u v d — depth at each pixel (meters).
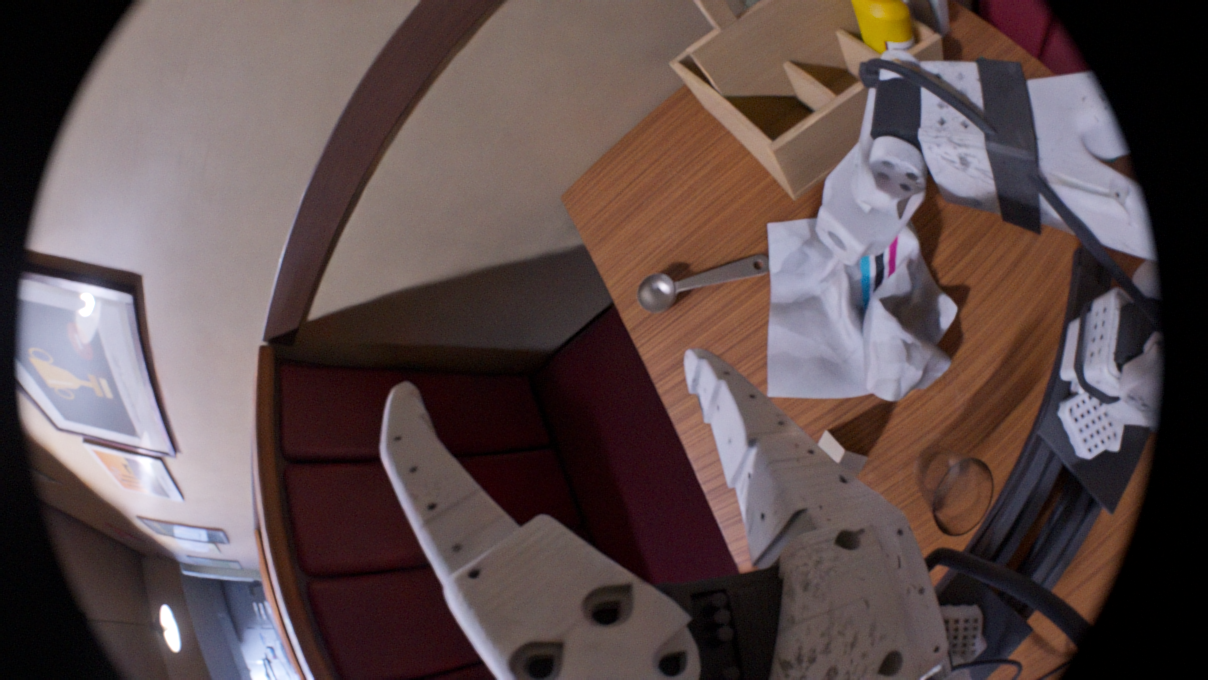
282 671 3.924
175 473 0.628
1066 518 0.074
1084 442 0.070
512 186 0.481
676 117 0.414
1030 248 0.149
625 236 0.440
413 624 0.421
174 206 0.225
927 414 0.223
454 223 0.495
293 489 0.424
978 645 0.090
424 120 0.349
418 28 0.247
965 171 0.065
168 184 0.197
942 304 0.209
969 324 0.203
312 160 0.318
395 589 0.441
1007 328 0.173
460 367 0.812
